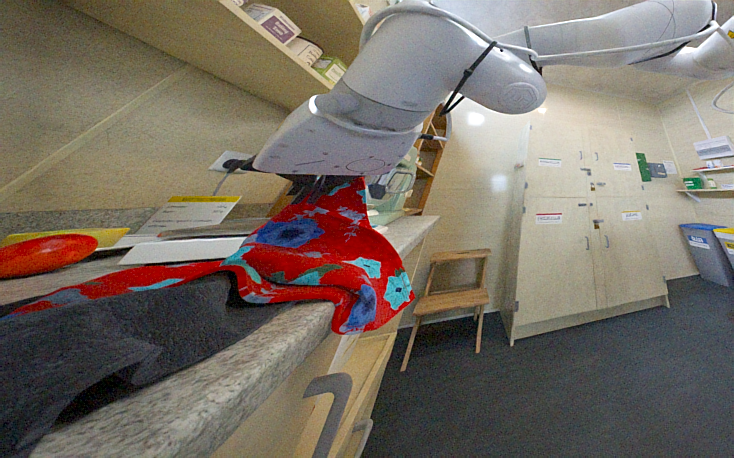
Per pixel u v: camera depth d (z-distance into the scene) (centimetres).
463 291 132.5
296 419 18.3
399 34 14.0
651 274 157.8
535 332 122.0
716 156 242.6
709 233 206.9
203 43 41.3
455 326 129.1
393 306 23.4
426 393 85.4
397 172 61.6
